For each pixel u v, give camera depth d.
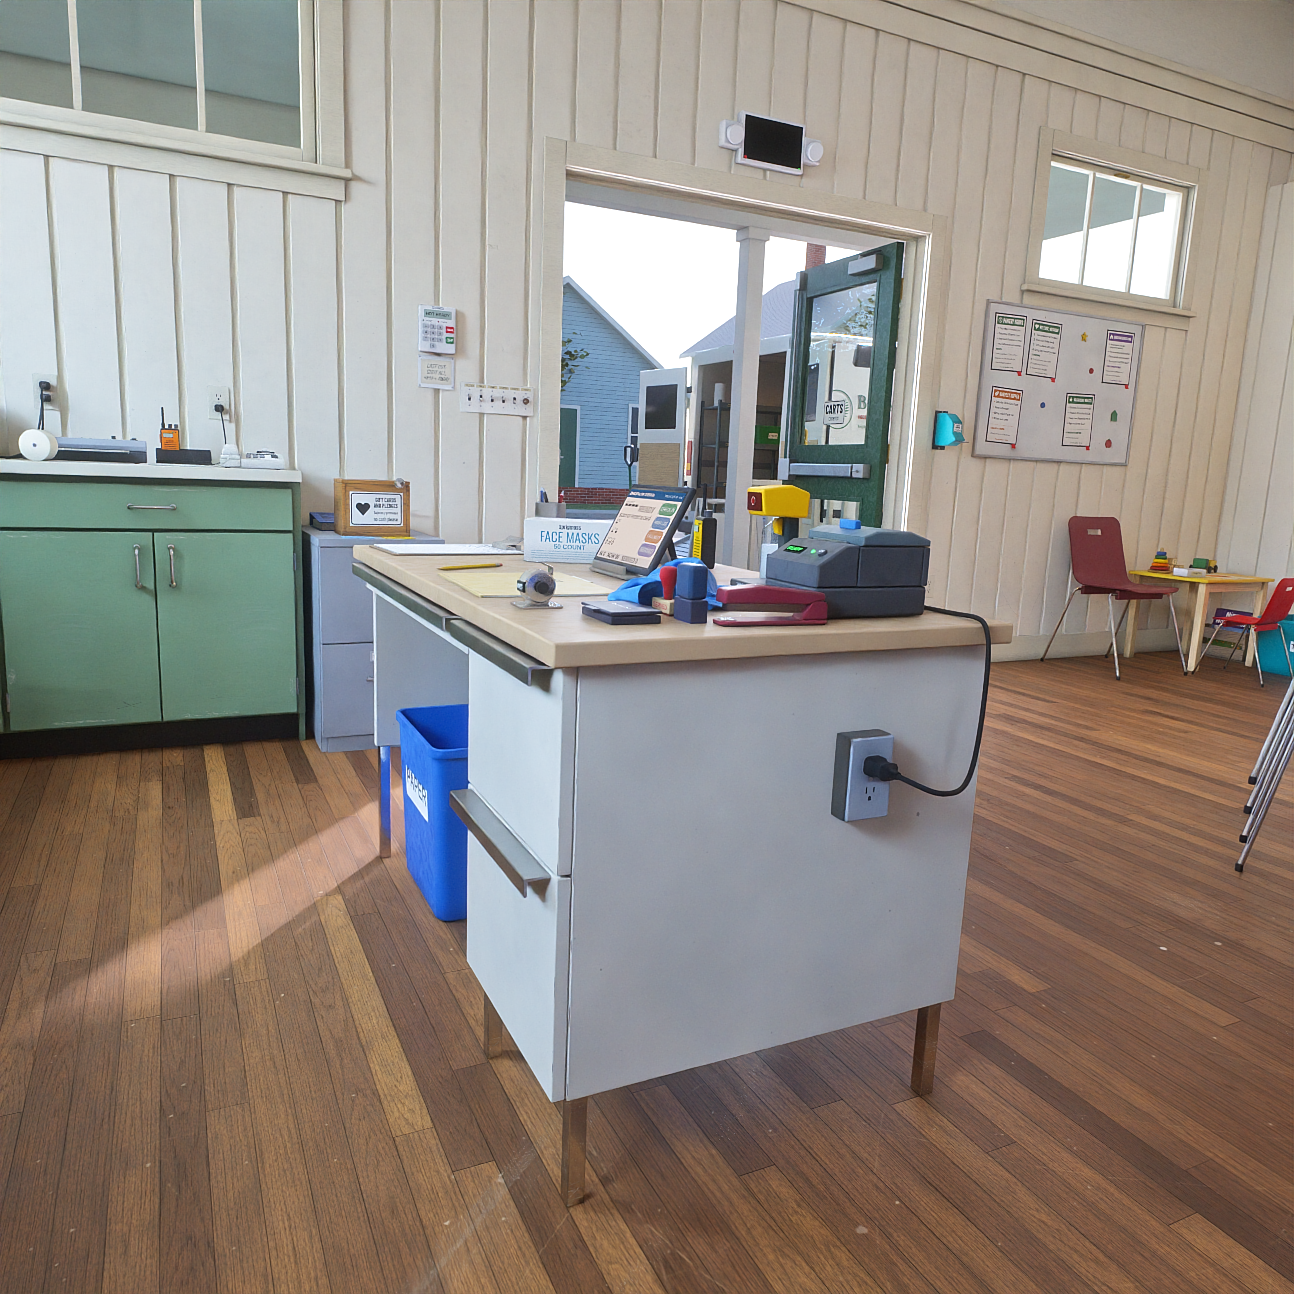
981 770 3.267
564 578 1.682
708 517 1.980
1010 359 4.952
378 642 2.245
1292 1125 1.484
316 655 3.177
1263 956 2.026
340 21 3.361
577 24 3.745
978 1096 1.523
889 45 4.343
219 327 3.380
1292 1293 1.170
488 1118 1.424
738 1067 1.572
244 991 1.735
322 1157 1.331
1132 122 5.052
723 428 10.208
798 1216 1.260
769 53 4.098
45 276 3.137
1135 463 5.512
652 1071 1.269
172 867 2.241
